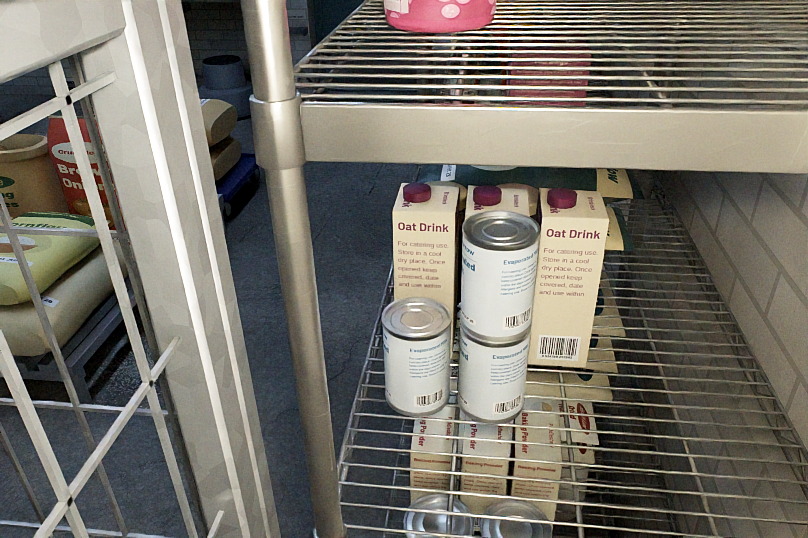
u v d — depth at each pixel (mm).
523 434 991
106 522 1733
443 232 706
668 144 354
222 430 324
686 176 1170
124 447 1965
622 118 350
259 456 384
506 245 587
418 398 695
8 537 1700
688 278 1133
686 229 1069
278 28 354
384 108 364
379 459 1900
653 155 358
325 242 3061
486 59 456
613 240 938
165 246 269
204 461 336
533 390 1256
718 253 995
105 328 2164
